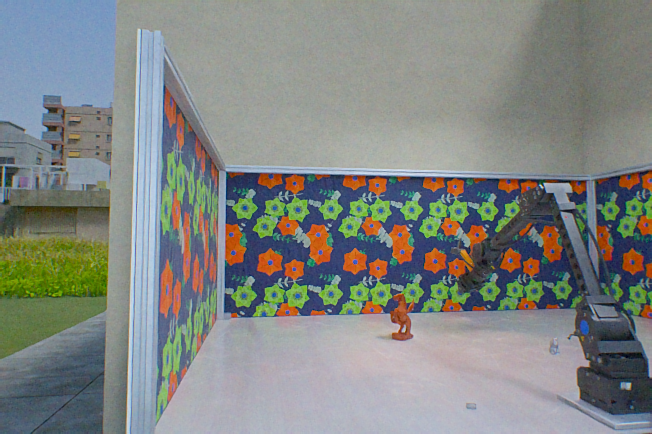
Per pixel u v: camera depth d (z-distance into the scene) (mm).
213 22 2060
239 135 2048
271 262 1948
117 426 1887
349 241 2010
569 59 2362
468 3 2283
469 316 1944
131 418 645
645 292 1904
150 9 2017
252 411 867
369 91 2166
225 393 969
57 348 4845
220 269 1889
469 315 1969
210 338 1510
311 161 2097
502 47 2300
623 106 2087
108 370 1895
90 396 3358
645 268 1906
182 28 2035
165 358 875
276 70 2096
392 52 2198
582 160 2337
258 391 982
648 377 849
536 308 2137
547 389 995
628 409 829
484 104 2263
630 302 1981
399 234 2049
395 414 852
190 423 811
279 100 2089
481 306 2092
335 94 2136
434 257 2070
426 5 2244
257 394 963
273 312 1936
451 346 1396
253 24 2091
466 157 2229
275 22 2109
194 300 1246
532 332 1607
